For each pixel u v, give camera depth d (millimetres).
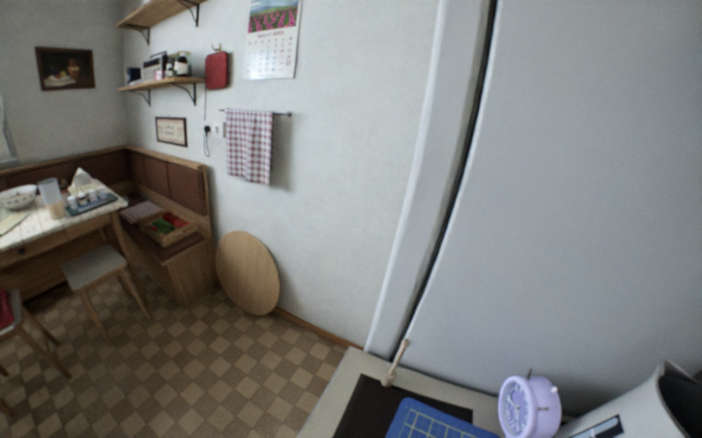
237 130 1027
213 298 1475
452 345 321
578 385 244
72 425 561
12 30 693
